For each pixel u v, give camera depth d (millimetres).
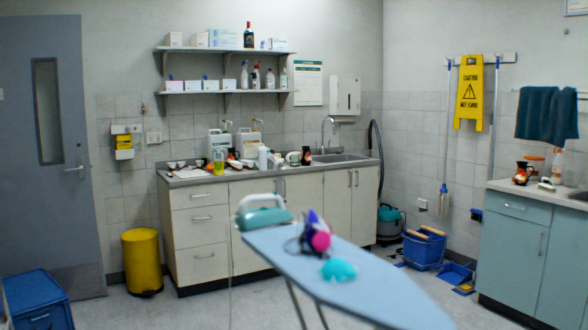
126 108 2822
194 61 3009
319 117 3666
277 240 1567
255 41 3225
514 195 2266
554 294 2065
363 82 3843
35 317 1976
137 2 2708
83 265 2659
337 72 3675
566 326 1998
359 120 3900
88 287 2700
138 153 2927
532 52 2513
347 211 3337
